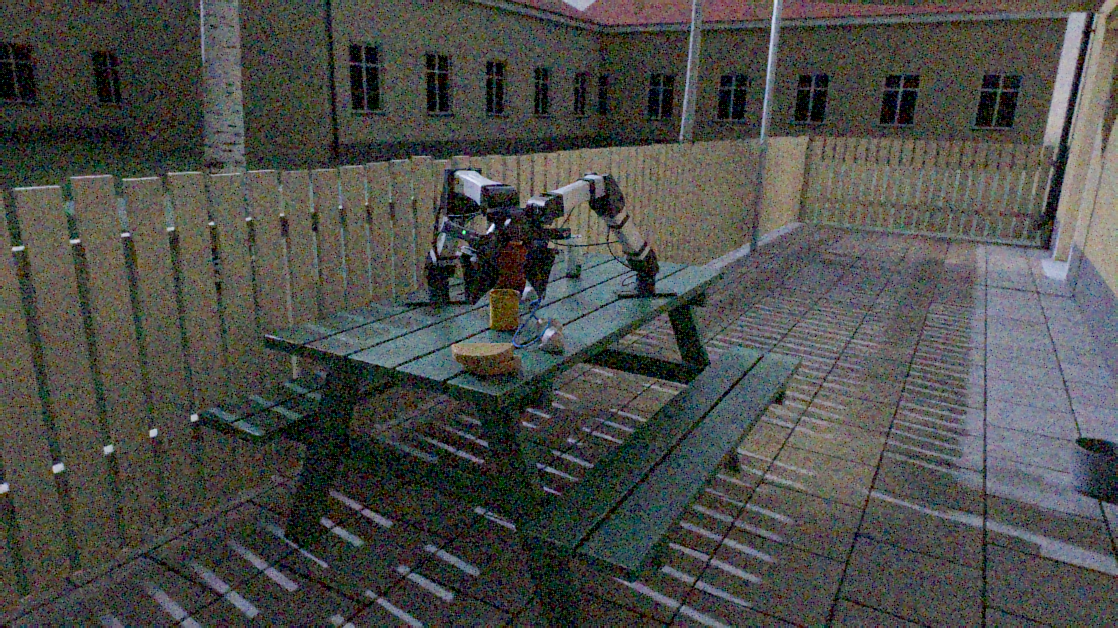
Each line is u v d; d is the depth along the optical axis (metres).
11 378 1.699
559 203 1.919
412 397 3.008
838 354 4.054
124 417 1.951
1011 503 2.510
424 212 2.887
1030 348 4.266
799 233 8.319
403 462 1.905
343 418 1.935
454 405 3.209
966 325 4.709
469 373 1.569
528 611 1.900
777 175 7.869
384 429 2.951
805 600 1.973
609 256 2.902
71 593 1.920
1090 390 3.610
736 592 1.998
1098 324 4.391
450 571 2.055
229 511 2.330
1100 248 4.787
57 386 1.790
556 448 2.830
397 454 1.910
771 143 7.429
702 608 1.930
